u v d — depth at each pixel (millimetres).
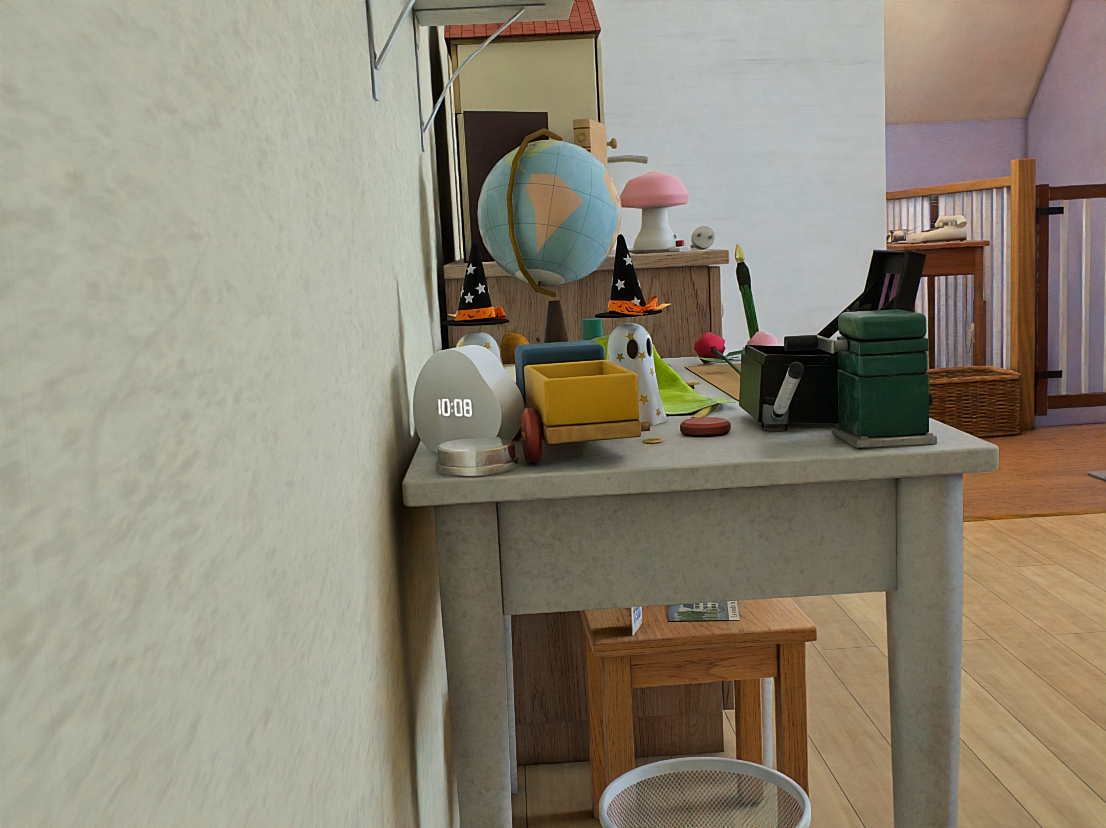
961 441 1017
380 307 996
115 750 306
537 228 1548
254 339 500
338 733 657
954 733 1049
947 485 1014
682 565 1032
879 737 1975
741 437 1094
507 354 1753
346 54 866
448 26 1984
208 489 412
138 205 352
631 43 2879
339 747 657
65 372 287
